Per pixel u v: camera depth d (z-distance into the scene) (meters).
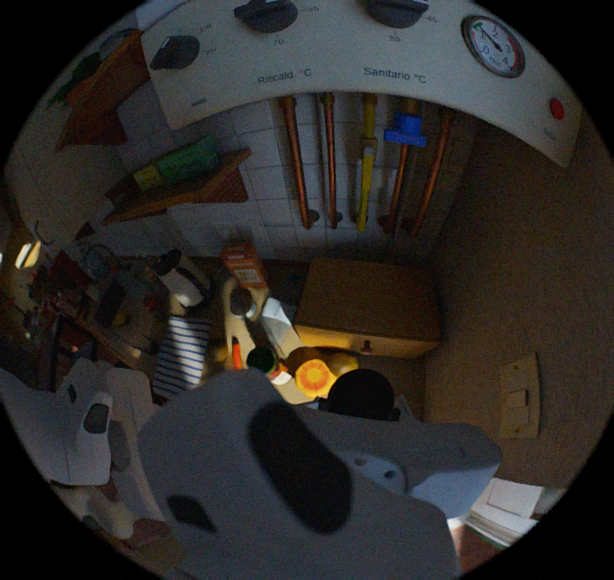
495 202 0.222
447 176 0.325
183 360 0.558
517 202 0.165
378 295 0.438
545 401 0.080
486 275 0.265
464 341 0.315
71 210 0.240
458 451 0.067
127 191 0.332
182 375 0.527
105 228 0.711
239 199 0.459
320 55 0.063
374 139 0.259
